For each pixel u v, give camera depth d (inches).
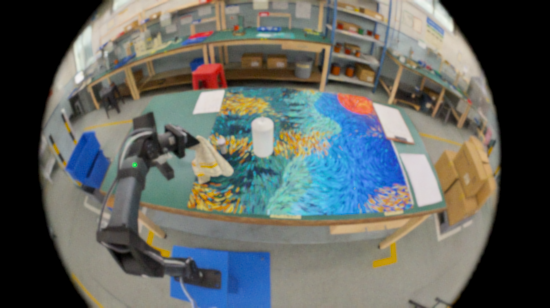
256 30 85.41
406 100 94.58
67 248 32.90
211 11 82.36
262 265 46.73
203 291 21.18
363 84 99.04
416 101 96.33
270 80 104.37
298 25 90.52
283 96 41.85
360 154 31.85
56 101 25.54
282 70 102.80
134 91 99.81
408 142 34.26
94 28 56.18
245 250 49.84
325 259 47.80
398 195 26.52
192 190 27.39
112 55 90.77
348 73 99.76
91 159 47.54
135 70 109.06
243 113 38.01
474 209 35.32
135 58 79.92
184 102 41.83
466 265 29.68
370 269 44.24
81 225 45.06
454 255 37.44
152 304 34.86
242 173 29.32
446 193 48.38
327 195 27.05
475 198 35.06
